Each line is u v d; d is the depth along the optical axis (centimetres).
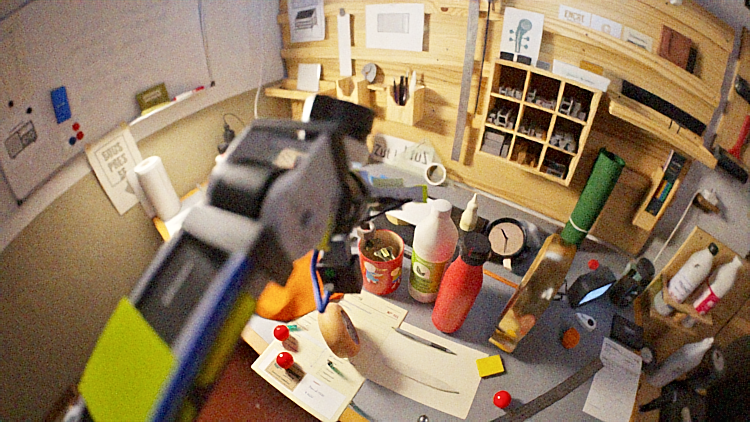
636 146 50.9
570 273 62.8
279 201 13.2
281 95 101.4
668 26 27.1
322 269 26.7
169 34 58.4
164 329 9.5
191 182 93.6
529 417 36.7
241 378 122.9
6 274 23.7
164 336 9.3
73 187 48.5
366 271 55.9
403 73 82.2
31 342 30.8
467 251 37.3
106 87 47.8
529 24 50.3
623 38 38.0
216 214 12.9
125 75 52.1
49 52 23.2
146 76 59.1
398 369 46.4
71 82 35.5
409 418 39.2
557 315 53.5
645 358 46.4
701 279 32.5
